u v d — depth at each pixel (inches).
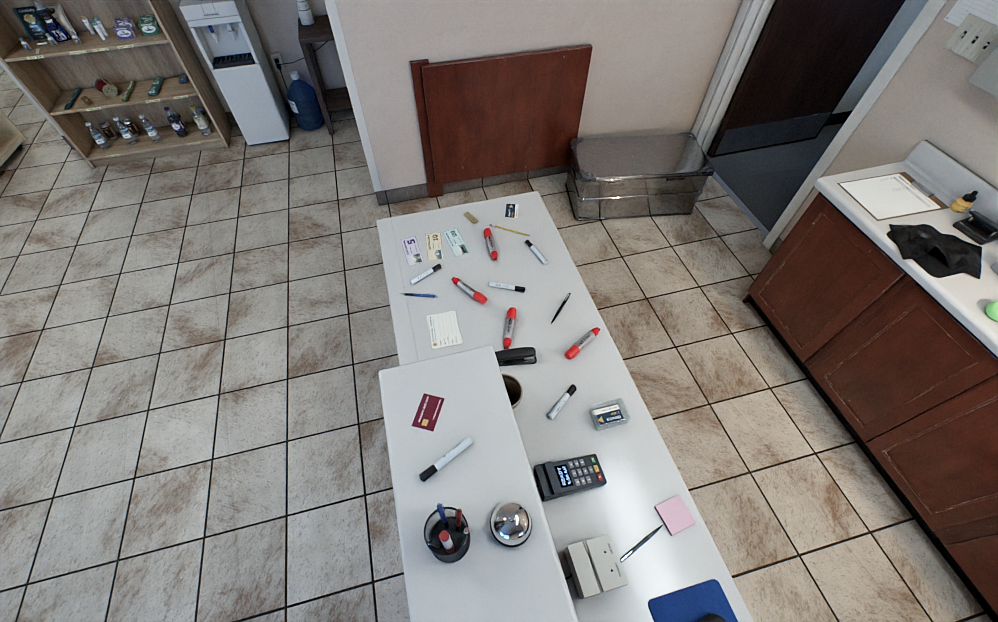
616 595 43.30
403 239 72.19
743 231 113.90
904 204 69.31
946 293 59.42
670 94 117.42
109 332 98.47
